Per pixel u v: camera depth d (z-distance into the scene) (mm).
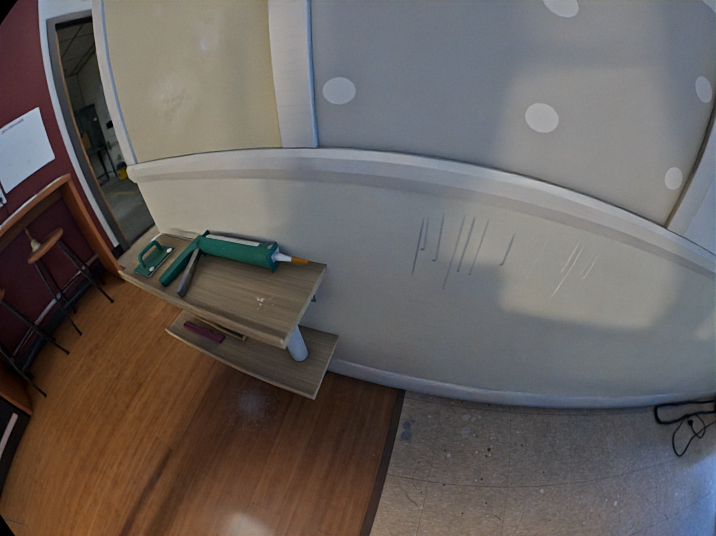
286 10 211
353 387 911
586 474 534
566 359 563
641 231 261
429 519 537
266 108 334
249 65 284
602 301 400
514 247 393
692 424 443
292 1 201
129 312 1100
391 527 524
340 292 604
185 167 430
